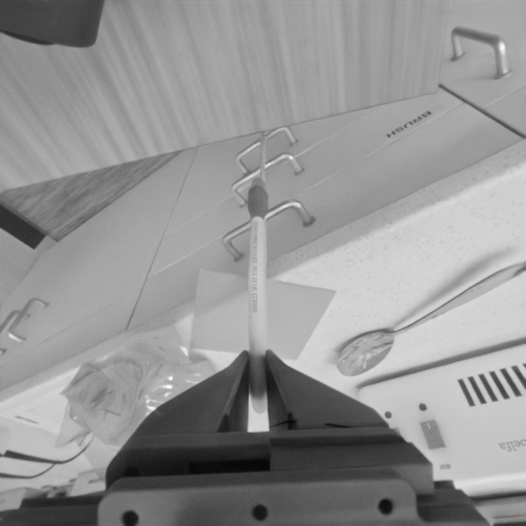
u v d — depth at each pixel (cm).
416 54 22.9
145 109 25.3
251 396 13.5
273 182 47.2
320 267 26.5
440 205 22.4
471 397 32.7
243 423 10.7
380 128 39.4
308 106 25.3
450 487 5.8
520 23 36.6
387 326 32.5
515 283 28.1
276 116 25.8
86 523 5.0
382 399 37.6
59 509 5.3
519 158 20.8
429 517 5.0
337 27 21.7
